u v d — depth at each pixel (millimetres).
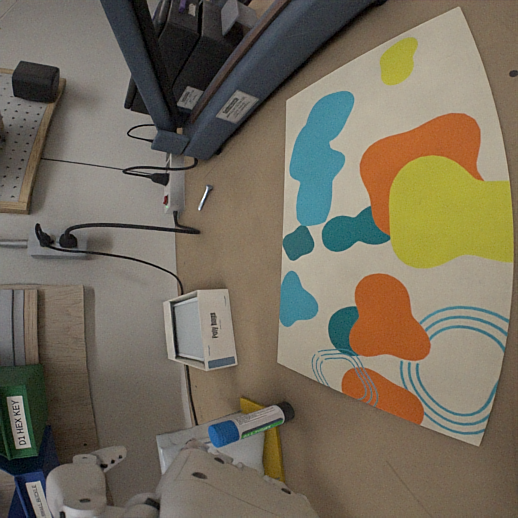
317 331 246
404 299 179
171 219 637
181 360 435
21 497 189
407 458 162
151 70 263
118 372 482
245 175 369
